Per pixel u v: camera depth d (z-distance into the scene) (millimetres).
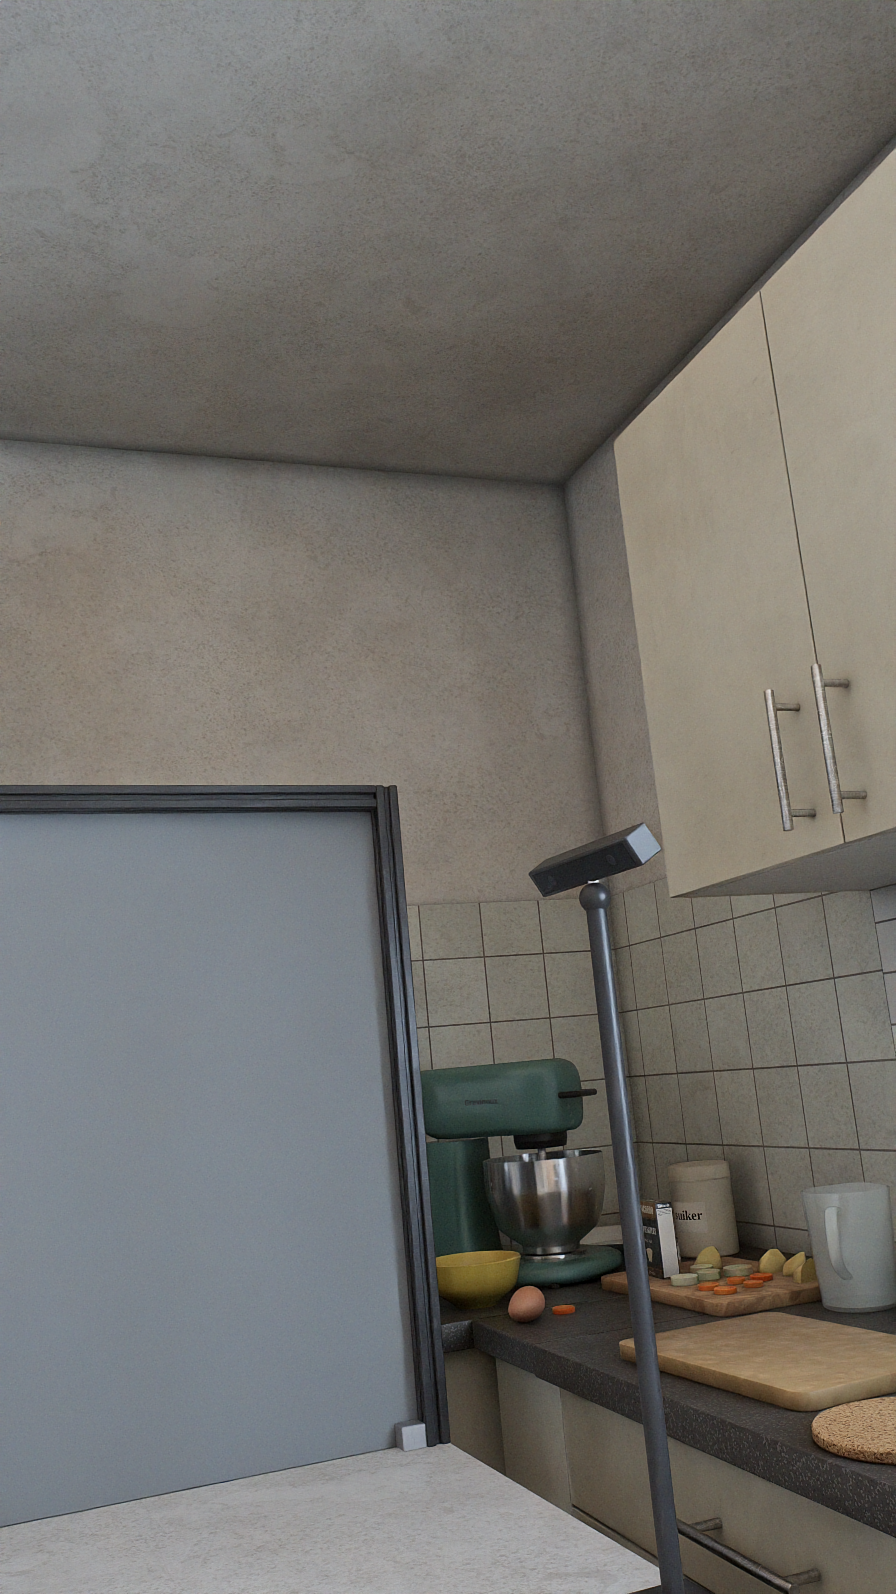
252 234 1985
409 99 1740
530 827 2720
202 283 2094
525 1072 2139
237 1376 1515
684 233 2077
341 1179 1612
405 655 2711
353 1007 1667
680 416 1787
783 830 1501
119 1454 1451
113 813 1607
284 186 1886
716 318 2326
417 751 2671
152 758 2480
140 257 2015
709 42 1689
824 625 1495
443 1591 1112
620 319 2302
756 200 2012
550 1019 2629
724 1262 2006
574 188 1947
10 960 1526
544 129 1819
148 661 2520
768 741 1601
